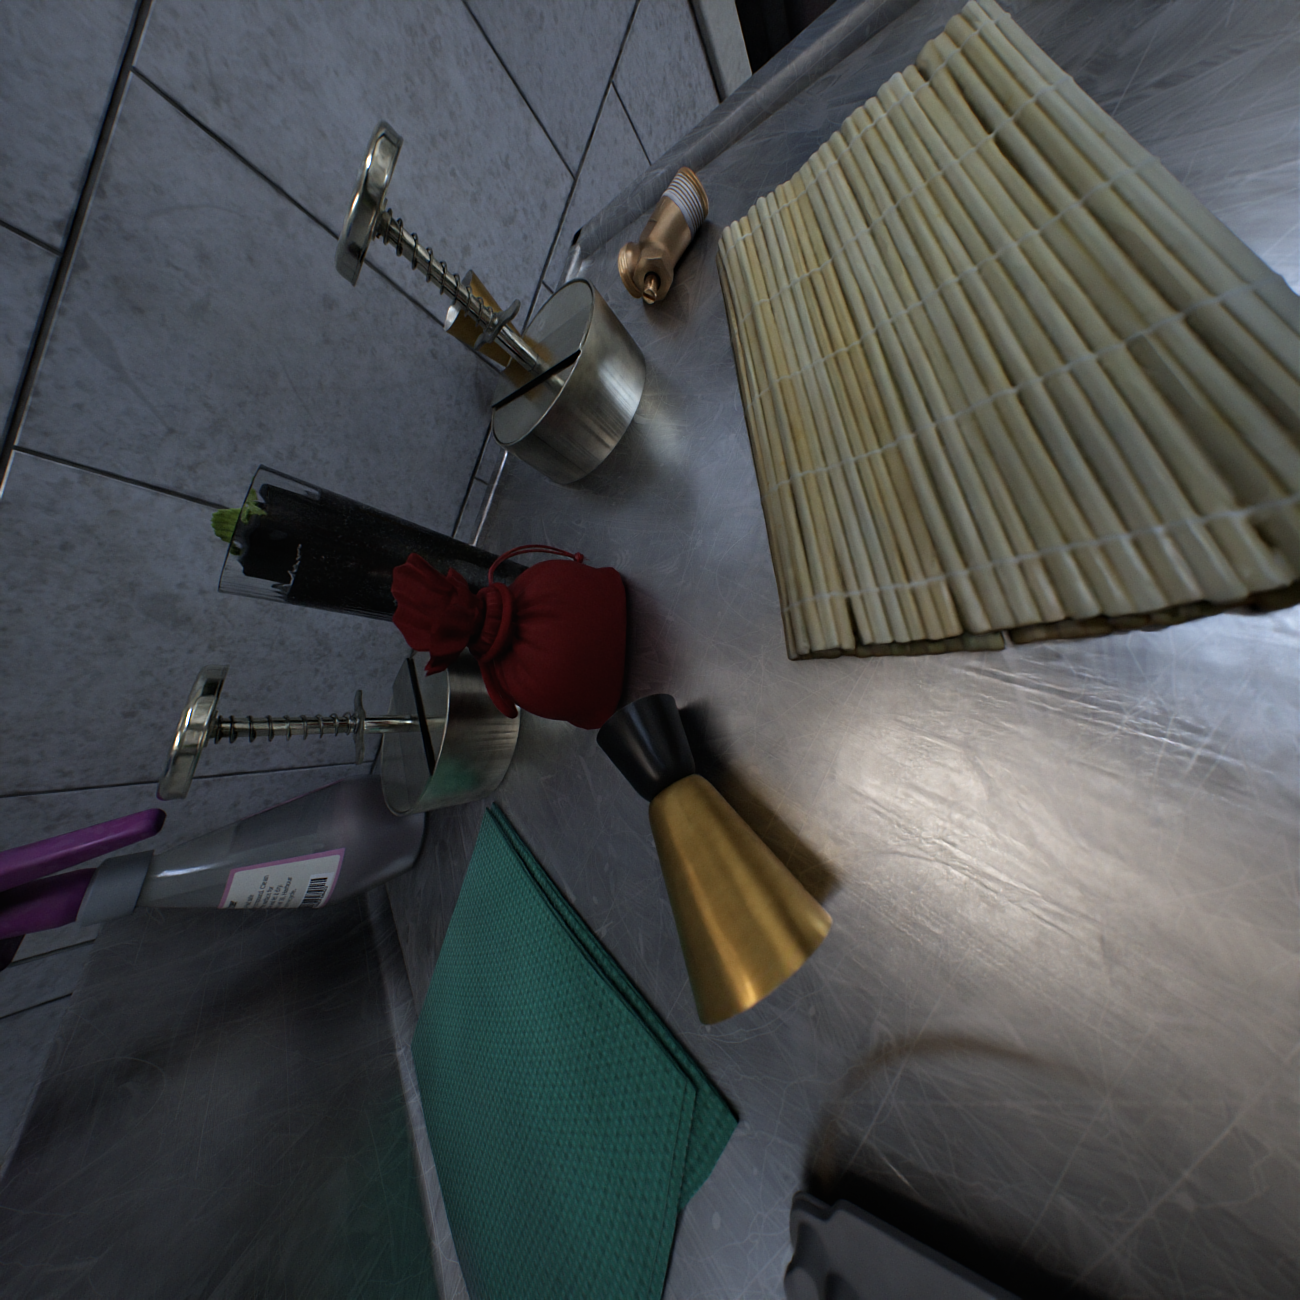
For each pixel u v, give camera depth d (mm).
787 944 78
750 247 165
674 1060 119
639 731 121
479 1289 148
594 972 144
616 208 274
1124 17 100
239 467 220
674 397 195
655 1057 122
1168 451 74
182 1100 176
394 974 252
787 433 132
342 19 199
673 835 102
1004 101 109
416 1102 199
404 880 285
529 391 214
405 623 129
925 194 119
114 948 219
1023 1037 76
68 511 183
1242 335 70
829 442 124
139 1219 146
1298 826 62
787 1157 97
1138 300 81
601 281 284
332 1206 163
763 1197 99
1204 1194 60
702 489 168
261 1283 142
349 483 260
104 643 203
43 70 149
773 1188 98
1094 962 72
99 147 163
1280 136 78
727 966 79
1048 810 80
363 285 236
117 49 159
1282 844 62
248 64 182
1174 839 69
